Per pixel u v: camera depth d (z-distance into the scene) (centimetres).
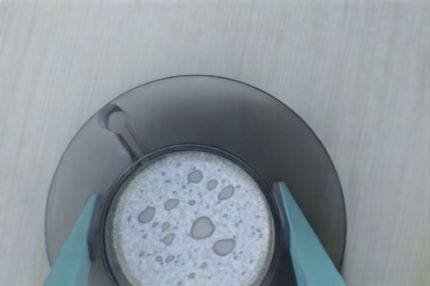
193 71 31.4
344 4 31.4
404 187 31.1
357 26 31.4
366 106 31.3
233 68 31.4
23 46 31.5
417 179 31.1
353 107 31.3
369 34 31.4
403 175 31.1
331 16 31.4
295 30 31.4
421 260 31.0
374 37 31.4
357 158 31.2
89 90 31.4
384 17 31.4
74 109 31.3
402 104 31.2
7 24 31.5
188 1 31.5
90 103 31.4
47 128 31.3
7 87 31.4
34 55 31.5
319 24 31.4
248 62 31.4
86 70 31.4
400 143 31.2
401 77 31.3
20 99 31.4
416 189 31.1
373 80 31.3
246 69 31.4
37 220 31.2
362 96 31.3
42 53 31.5
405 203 31.1
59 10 31.5
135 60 31.4
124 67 31.4
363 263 31.0
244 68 31.4
